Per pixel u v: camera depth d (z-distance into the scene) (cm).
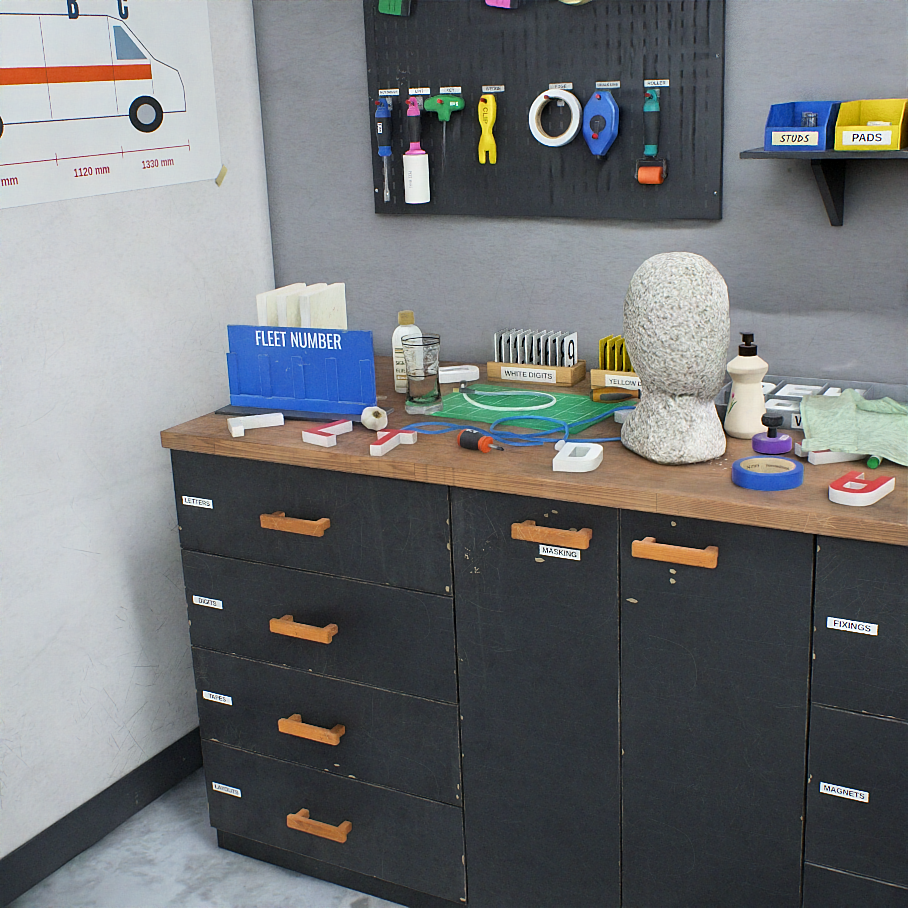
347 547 229.2
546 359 264.7
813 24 233.7
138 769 282.6
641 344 204.3
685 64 245.3
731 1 239.7
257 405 251.7
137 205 265.5
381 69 277.2
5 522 243.9
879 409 221.1
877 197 236.2
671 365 202.2
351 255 295.3
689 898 213.5
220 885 257.1
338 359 243.2
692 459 206.9
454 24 266.2
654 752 209.3
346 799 245.5
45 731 258.3
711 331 200.8
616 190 258.6
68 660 261.8
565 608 210.3
